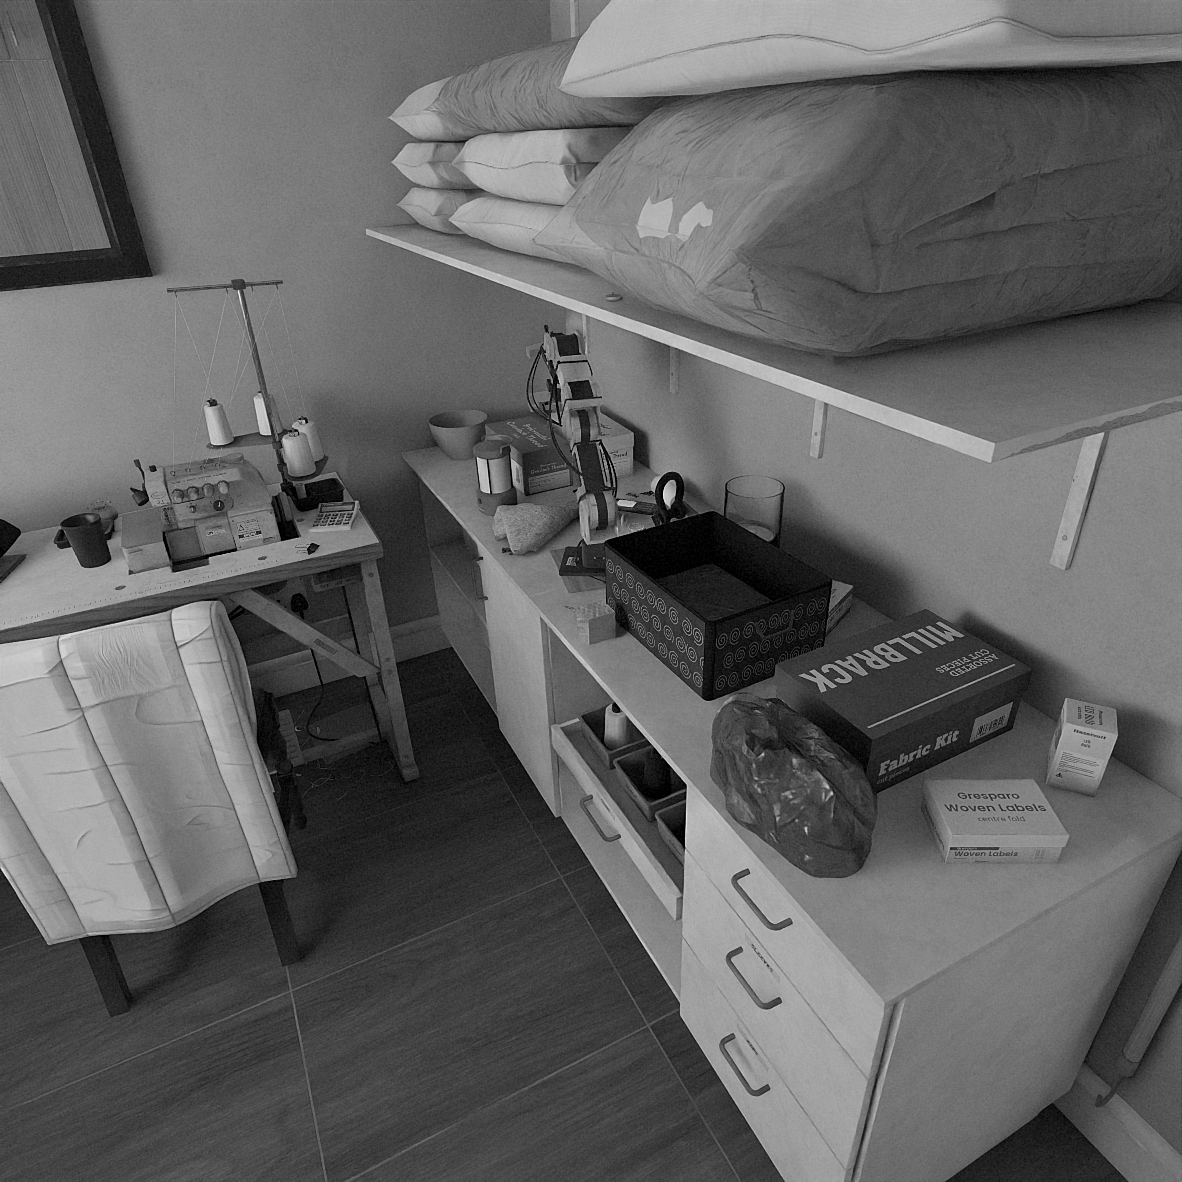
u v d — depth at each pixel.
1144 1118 1.357
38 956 1.881
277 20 1.956
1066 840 1.041
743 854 1.178
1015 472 1.269
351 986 1.783
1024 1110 1.382
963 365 0.785
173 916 1.601
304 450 2.081
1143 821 1.124
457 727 2.547
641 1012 1.704
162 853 1.548
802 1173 1.270
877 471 1.537
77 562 1.921
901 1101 1.086
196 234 2.070
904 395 0.709
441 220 1.886
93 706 1.377
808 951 1.079
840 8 0.639
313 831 2.187
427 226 2.090
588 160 1.231
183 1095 1.592
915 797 1.180
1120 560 1.152
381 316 2.359
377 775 2.370
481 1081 1.593
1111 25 0.573
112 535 2.048
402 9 2.059
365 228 2.239
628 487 2.239
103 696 1.377
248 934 1.910
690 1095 1.554
